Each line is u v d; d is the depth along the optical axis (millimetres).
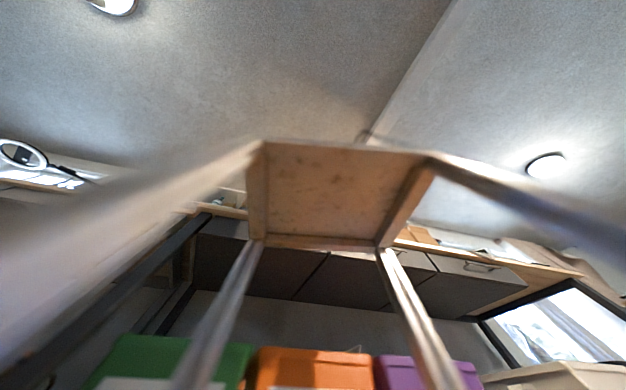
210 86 1543
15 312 66
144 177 139
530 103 1596
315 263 709
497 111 1637
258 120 1705
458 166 115
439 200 2253
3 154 1360
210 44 1377
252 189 420
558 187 2120
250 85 1535
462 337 1170
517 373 660
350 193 468
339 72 1474
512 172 2008
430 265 758
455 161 308
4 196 598
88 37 1360
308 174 436
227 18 1290
